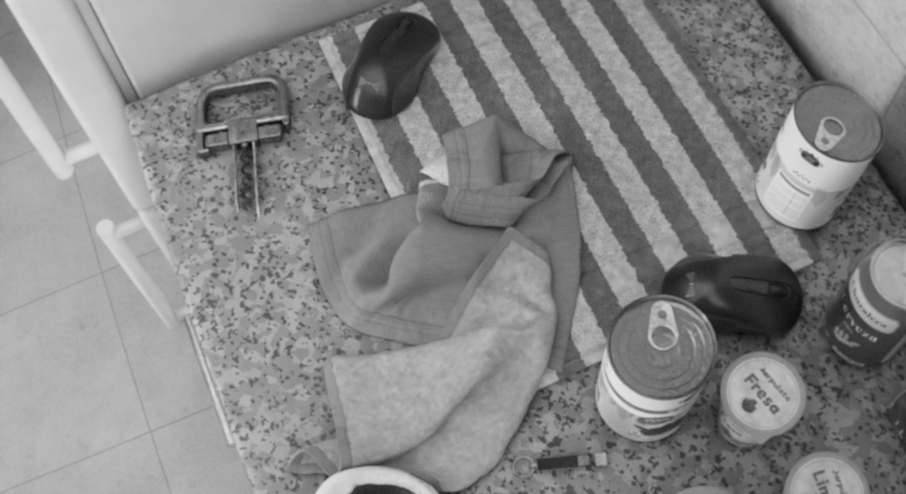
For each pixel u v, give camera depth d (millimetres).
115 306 1825
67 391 1756
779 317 779
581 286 819
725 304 772
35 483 1683
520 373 781
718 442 763
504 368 782
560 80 907
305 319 821
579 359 793
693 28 933
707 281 776
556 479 757
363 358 793
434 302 817
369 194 869
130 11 858
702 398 779
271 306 827
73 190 1937
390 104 884
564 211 839
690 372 680
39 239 1893
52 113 2021
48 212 1918
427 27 911
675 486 750
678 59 913
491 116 859
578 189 858
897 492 738
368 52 885
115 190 1933
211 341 816
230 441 897
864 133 756
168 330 1800
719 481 750
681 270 795
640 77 906
